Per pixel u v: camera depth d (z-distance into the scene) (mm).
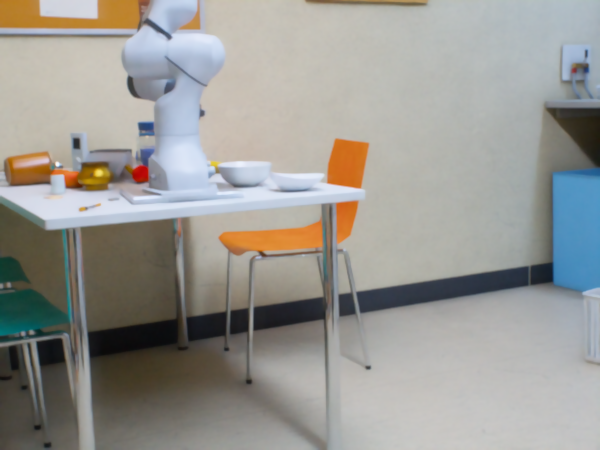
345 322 3721
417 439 2464
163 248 3407
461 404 2725
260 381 2993
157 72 2140
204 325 3522
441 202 4002
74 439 2532
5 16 3019
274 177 2218
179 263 3329
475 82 4006
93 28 3163
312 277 3735
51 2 3083
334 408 2325
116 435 2553
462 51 3950
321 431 2540
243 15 3439
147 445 2474
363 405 2740
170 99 2134
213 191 2105
